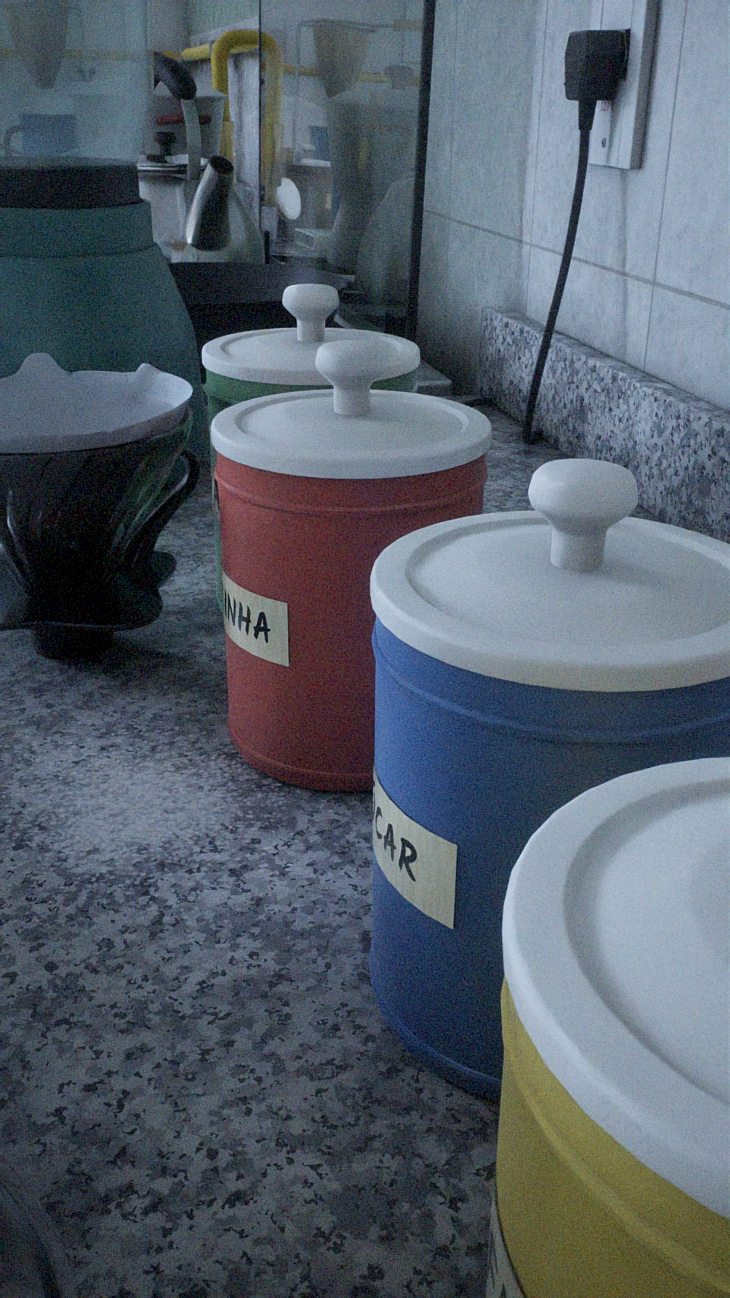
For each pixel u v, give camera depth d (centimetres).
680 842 17.2
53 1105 28.4
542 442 82.9
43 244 63.8
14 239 63.7
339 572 37.3
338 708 39.4
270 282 111.5
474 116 96.4
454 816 25.8
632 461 70.1
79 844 38.2
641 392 68.2
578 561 26.4
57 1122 28.0
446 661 24.2
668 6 65.6
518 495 71.9
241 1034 30.6
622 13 69.0
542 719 23.8
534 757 24.2
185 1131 27.7
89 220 64.2
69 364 64.7
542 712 23.7
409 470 36.1
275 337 51.6
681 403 64.2
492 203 94.2
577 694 23.4
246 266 112.1
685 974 14.7
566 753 24.0
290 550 37.4
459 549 28.3
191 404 71.0
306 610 38.1
